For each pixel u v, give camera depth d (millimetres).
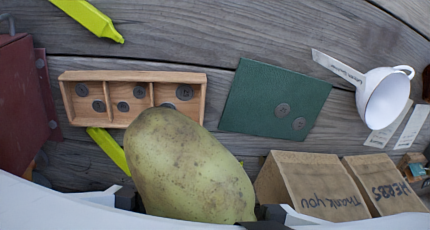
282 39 248
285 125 315
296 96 290
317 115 312
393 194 300
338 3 225
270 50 255
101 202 80
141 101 266
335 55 265
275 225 57
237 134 319
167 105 272
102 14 202
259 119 304
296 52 259
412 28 254
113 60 239
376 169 360
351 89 299
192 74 253
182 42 239
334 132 343
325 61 237
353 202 277
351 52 264
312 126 329
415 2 221
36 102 229
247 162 355
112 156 304
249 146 335
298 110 303
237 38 243
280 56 260
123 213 54
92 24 201
